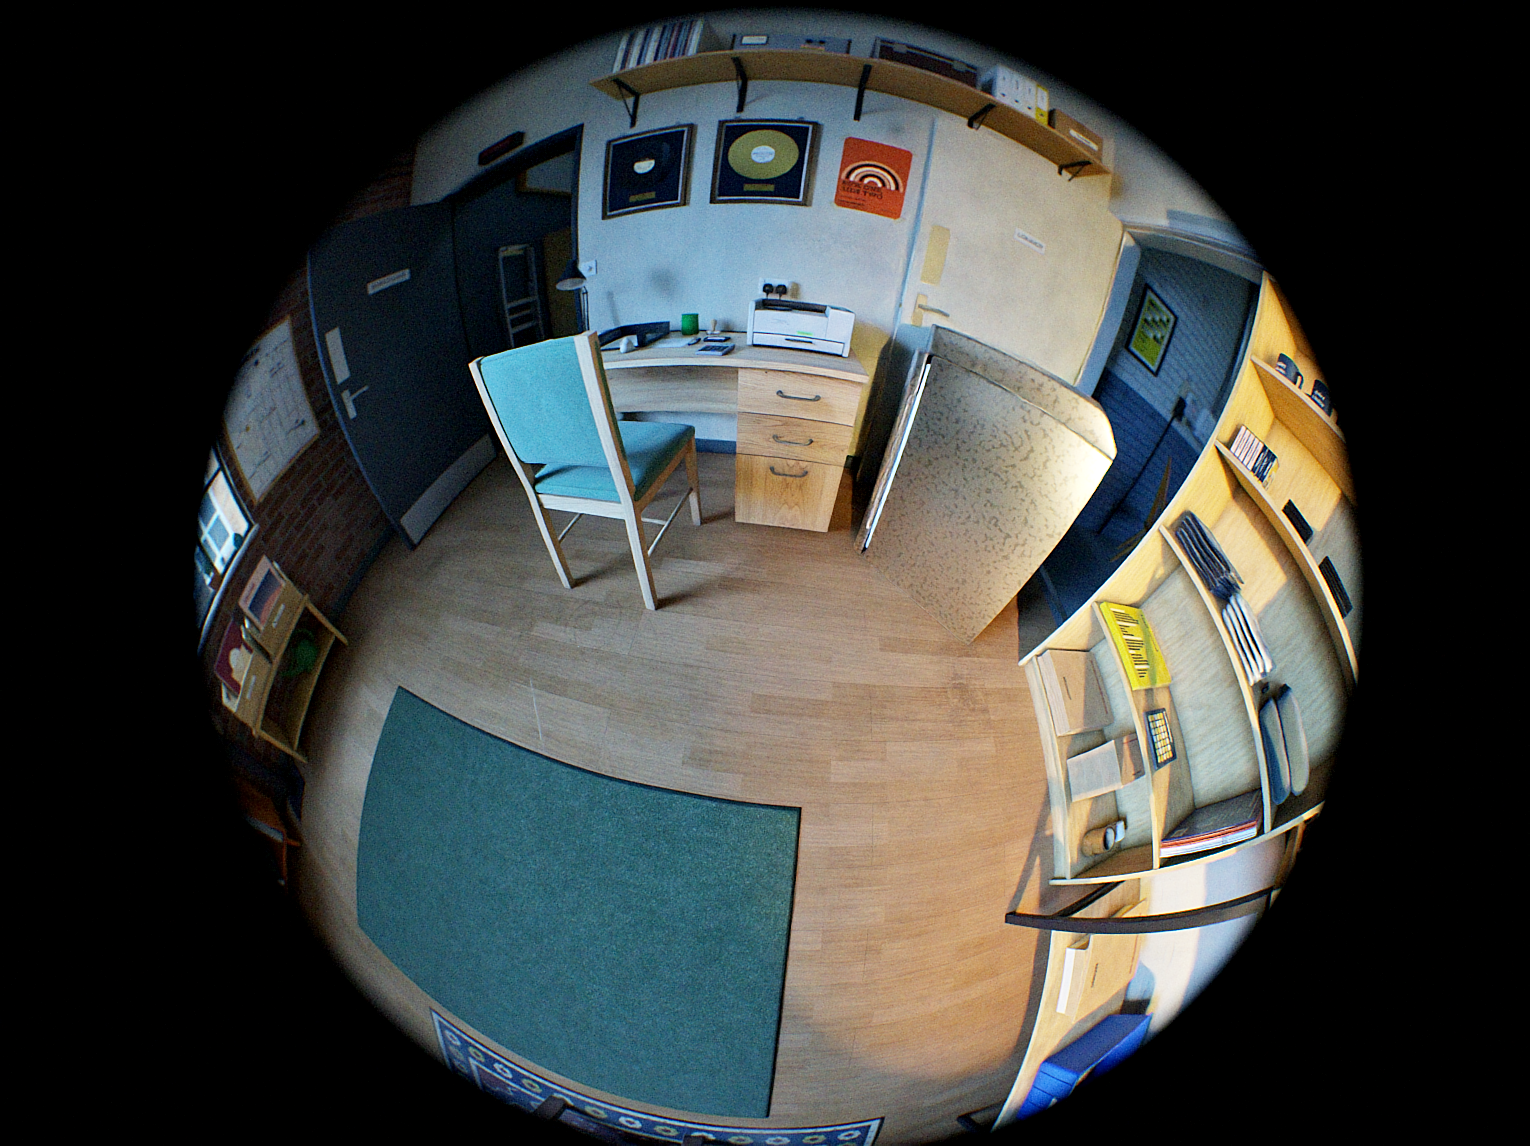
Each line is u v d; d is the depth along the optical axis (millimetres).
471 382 1313
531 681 926
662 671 1026
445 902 343
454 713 779
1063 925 330
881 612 1260
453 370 1116
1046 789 818
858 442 1770
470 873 460
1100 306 694
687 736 906
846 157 556
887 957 506
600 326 1248
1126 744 602
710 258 1016
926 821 783
